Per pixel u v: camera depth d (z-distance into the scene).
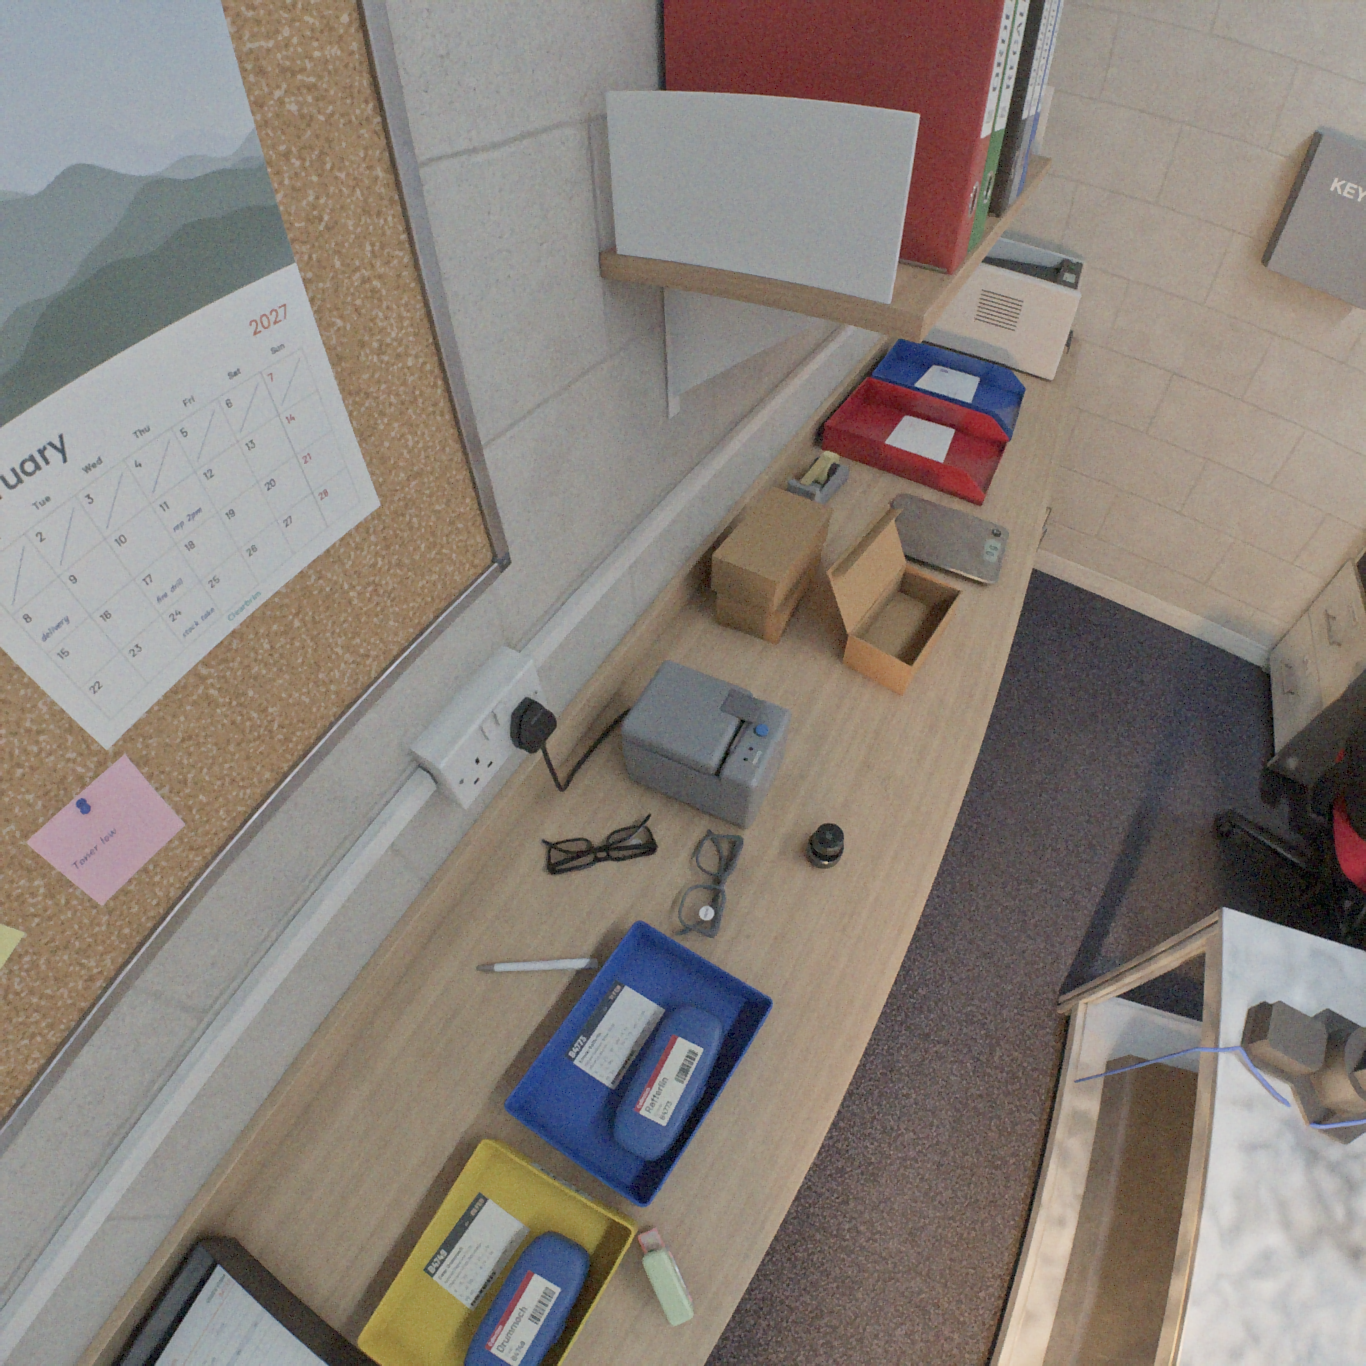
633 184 0.473
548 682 0.783
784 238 0.454
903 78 0.403
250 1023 0.504
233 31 0.206
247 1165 0.525
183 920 0.388
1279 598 1.900
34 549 0.238
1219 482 1.780
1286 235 1.164
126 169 0.202
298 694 0.435
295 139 0.263
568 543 0.704
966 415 1.319
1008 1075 1.360
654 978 0.692
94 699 0.293
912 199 0.474
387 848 0.615
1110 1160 1.038
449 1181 0.561
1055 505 2.182
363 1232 0.523
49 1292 0.318
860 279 0.451
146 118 0.197
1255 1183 0.663
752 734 0.751
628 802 0.831
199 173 0.231
